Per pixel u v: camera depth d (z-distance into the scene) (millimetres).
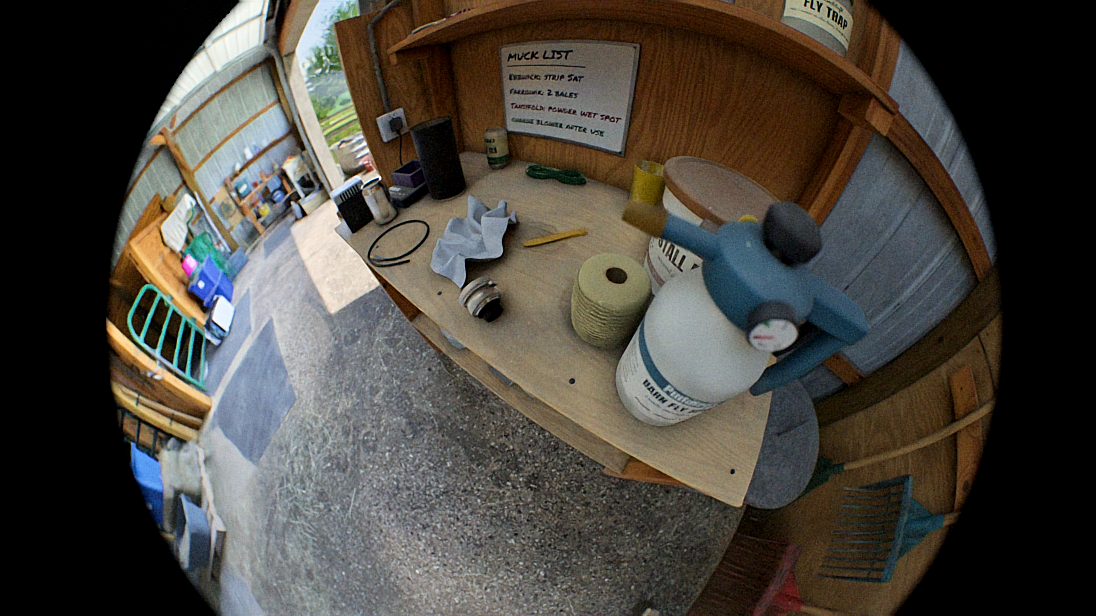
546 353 337
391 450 972
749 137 301
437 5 264
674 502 869
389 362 1224
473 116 615
